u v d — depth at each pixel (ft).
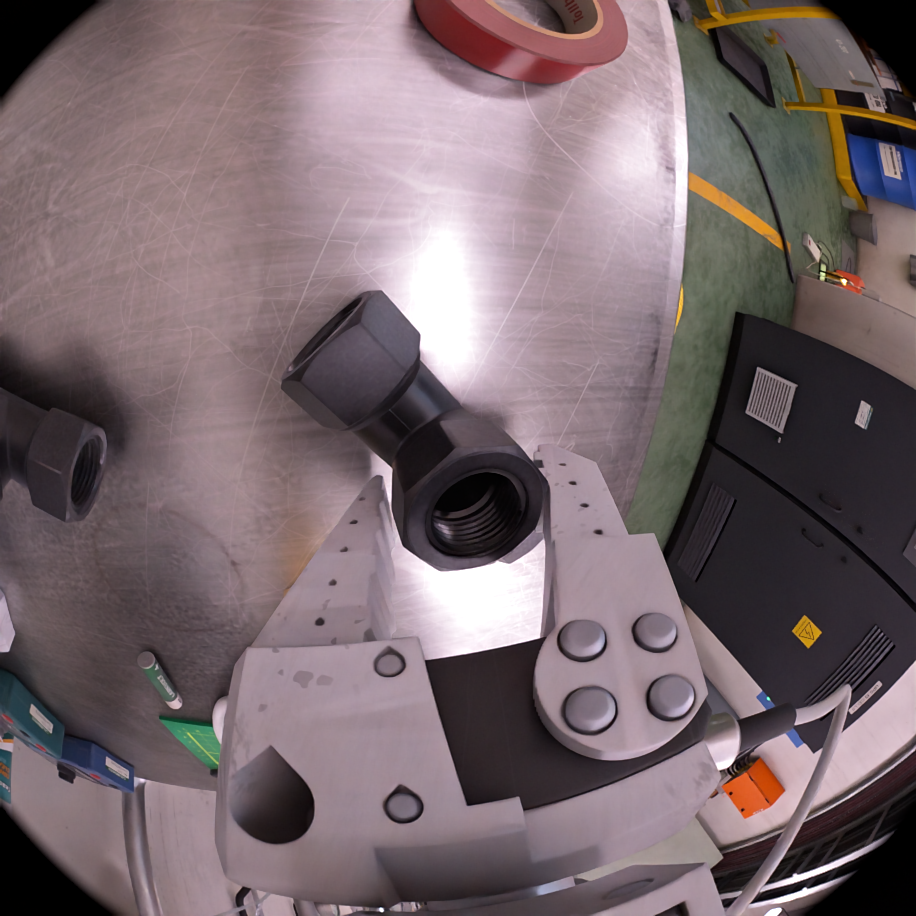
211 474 0.322
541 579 0.550
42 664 0.311
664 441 4.714
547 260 0.334
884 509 2.115
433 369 0.351
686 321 3.931
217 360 0.280
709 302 3.921
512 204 0.298
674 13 1.623
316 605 0.204
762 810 3.288
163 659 0.402
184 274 0.235
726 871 3.096
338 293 0.292
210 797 2.051
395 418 0.268
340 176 0.244
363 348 0.232
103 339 0.224
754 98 2.481
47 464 0.171
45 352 0.194
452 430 0.242
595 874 4.477
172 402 0.278
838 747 2.591
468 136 0.255
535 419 0.413
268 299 0.274
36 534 0.250
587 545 0.185
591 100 0.255
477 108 0.241
